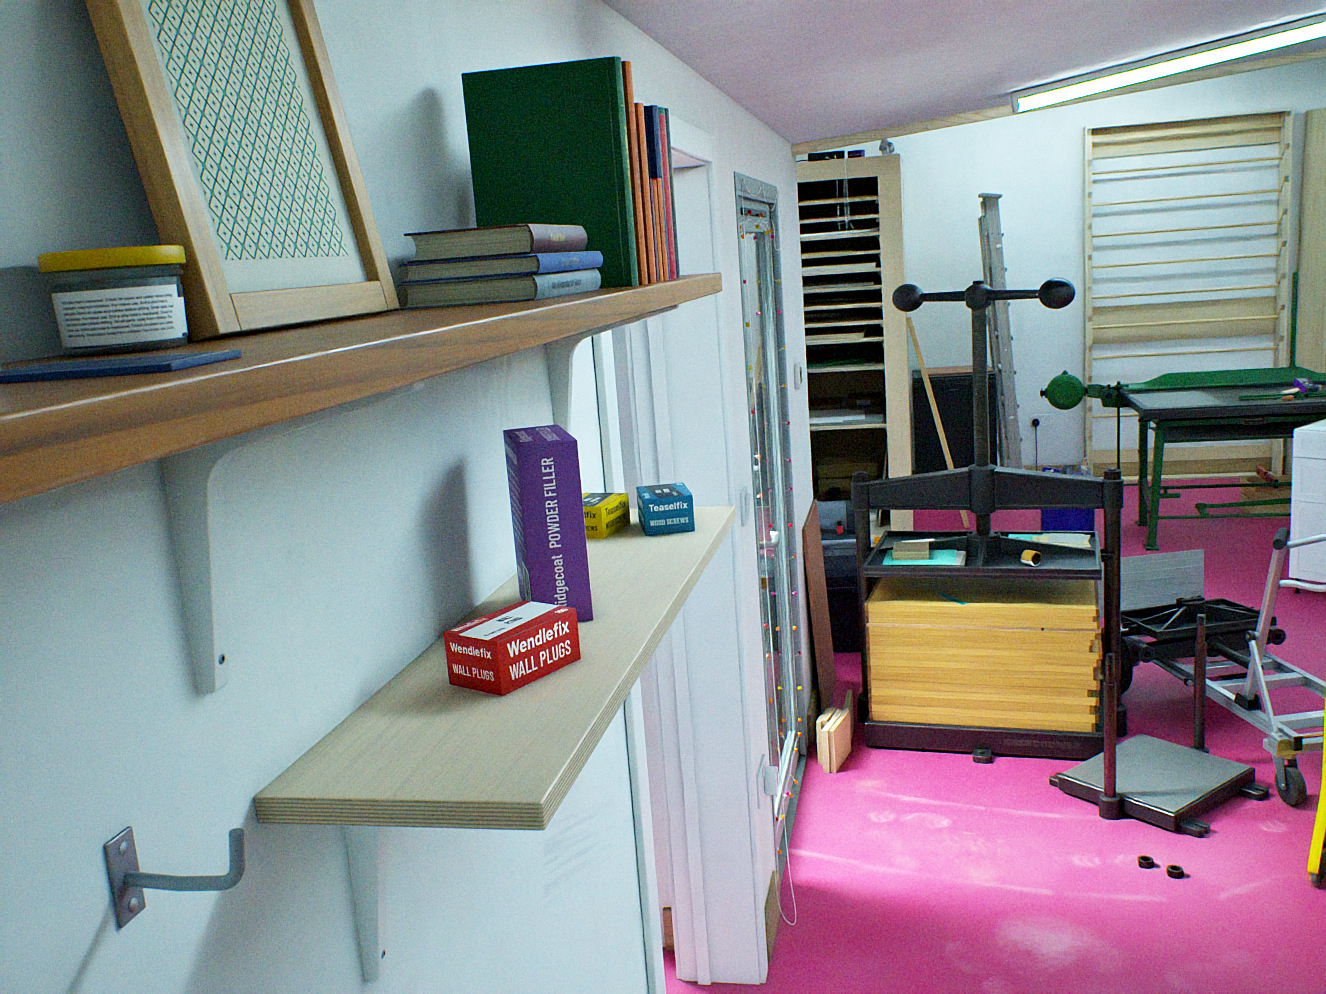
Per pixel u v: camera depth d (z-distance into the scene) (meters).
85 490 0.642
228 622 0.770
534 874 1.348
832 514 6.945
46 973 0.603
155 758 0.693
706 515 1.523
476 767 0.808
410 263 0.942
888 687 4.348
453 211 1.172
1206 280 8.275
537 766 0.802
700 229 2.673
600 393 1.672
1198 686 3.994
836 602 5.401
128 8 0.627
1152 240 8.289
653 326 2.728
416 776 0.800
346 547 0.932
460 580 1.159
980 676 4.230
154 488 0.700
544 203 1.143
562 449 1.080
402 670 1.017
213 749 0.750
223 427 0.417
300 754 0.853
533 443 1.080
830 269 7.002
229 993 0.758
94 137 0.658
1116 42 3.729
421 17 1.110
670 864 3.029
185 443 0.395
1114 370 8.518
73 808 0.625
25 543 0.598
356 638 0.943
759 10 2.088
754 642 3.155
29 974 0.591
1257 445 8.418
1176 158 8.151
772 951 3.174
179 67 0.678
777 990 3.016
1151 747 4.073
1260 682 3.772
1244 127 7.960
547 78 1.118
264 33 0.781
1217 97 8.024
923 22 2.583
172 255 0.592
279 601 0.832
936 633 4.247
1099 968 3.006
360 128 0.979
